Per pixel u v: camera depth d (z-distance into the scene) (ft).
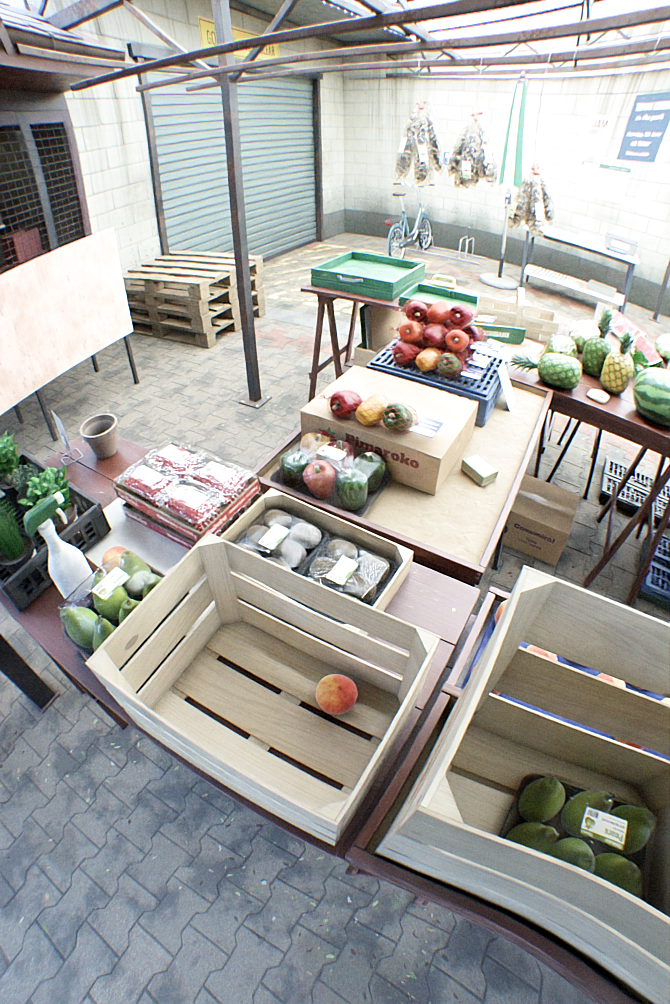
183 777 4.926
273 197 17.215
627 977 1.230
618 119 12.758
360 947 3.514
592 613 1.404
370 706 2.633
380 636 2.336
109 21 8.599
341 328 13.174
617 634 1.391
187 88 6.581
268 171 16.150
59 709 5.444
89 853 4.121
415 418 4.116
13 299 7.343
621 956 1.089
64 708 5.462
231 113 6.139
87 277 8.634
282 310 14.272
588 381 5.348
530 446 4.317
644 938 0.859
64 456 4.421
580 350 5.853
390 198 19.924
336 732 2.525
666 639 1.277
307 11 11.439
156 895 3.860
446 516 3.821
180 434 9.655
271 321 13.650
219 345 12.593
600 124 13.102
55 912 3.656
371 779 2.011
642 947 0.914
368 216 21.149
